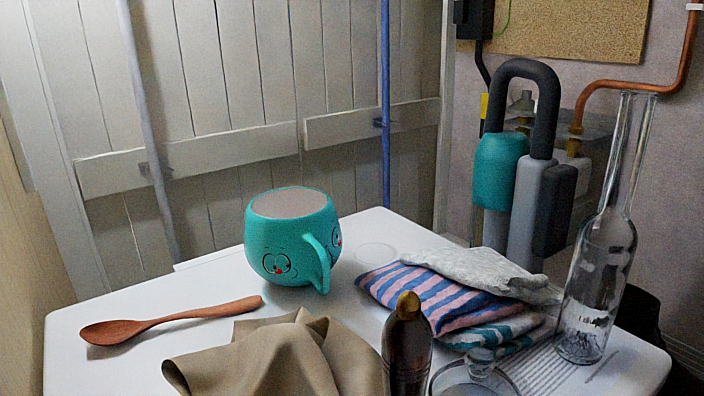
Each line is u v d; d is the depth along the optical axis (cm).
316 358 33.7
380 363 35.4
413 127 131.1
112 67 79.3
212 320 45.8
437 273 47.9
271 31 96.3
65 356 40.3
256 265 47.6
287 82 102.9
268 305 48.2
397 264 53.2
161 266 98.4
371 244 61.2
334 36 106.5
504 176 66.1
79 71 76.1
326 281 42.7
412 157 137.6
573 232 102.9
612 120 95.9
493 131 68.9
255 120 101.2
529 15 105.2
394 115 124.8
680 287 91.6
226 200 103.3
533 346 40.4
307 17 100.4
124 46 75.8
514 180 66.2
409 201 143.6
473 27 114.4
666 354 38.2
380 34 114.7
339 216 126.9
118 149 84.8
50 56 72.4
